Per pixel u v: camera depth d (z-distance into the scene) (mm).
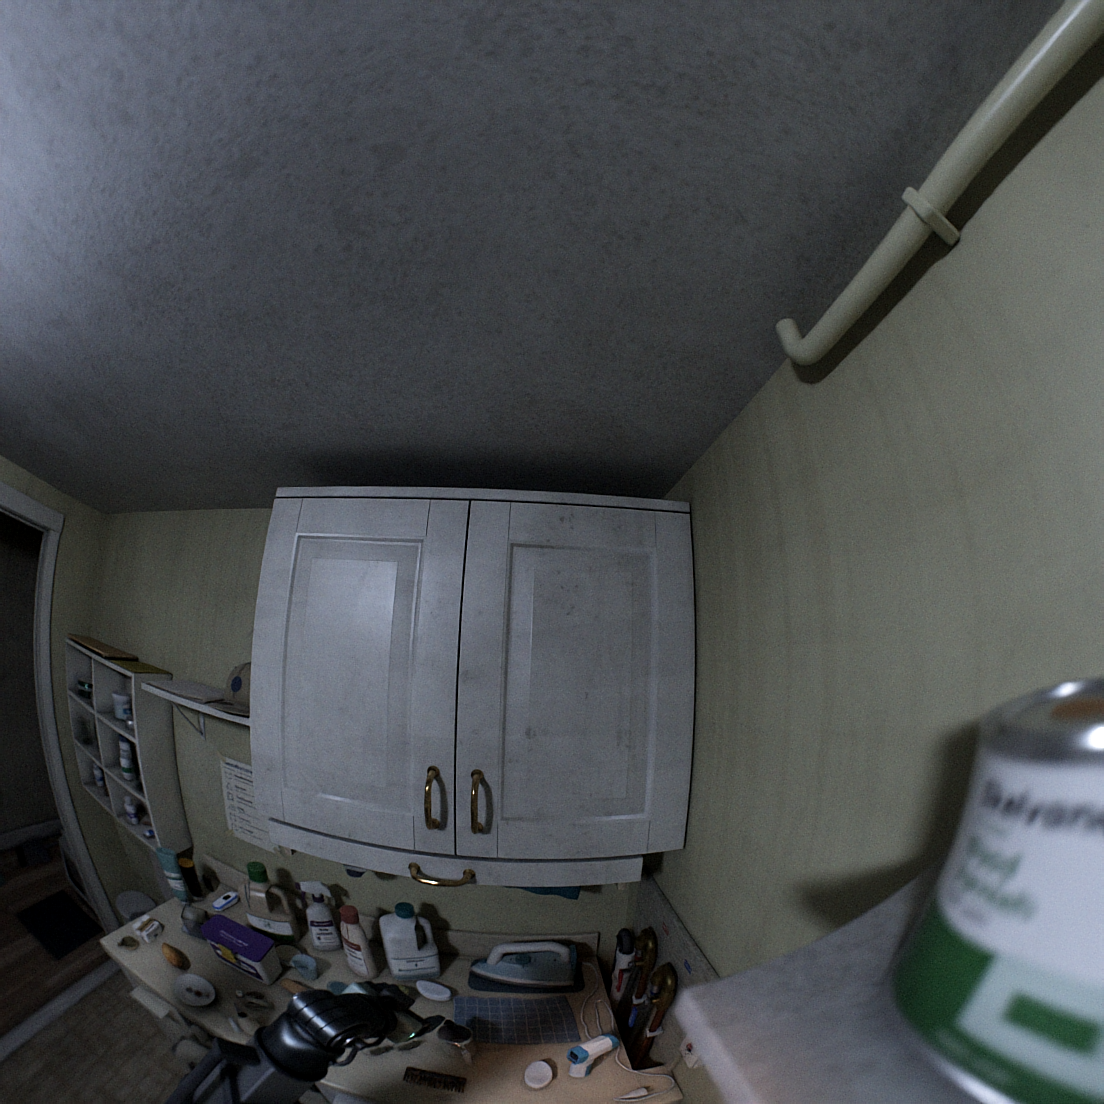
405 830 531
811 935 206
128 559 874
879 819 201
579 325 374
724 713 517
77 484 582
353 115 111
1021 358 74
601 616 632
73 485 578
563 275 308
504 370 454
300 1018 101
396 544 642
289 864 736
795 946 218
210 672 838
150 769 619
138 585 861
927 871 93
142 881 539
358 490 650
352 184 185
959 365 144
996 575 136
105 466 545
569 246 273
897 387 220
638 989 467
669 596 646
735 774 458
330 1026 106
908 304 176
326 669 581
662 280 303
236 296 269
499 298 338
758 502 466
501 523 654
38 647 433
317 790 539
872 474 266
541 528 657
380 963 590
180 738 778
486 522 652
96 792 514
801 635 367
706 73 75
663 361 421
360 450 656
